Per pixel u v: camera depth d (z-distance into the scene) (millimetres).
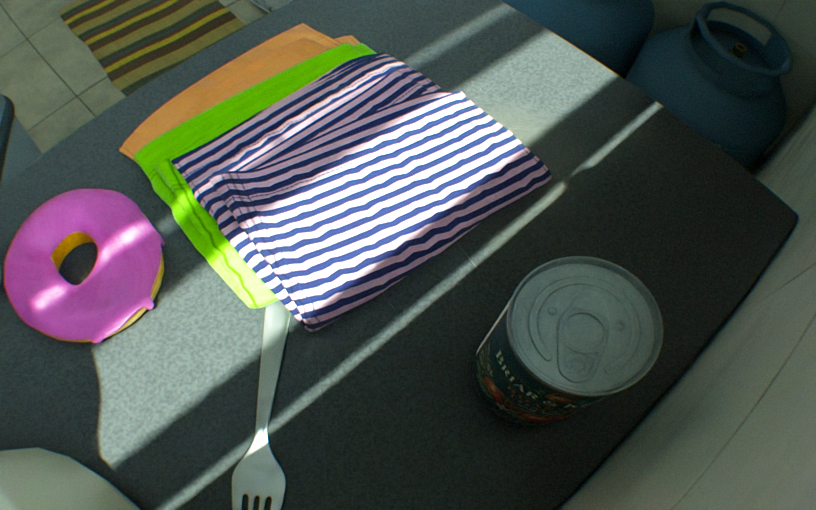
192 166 372
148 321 356
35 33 1609
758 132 1127
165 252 377
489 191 381
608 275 273
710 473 189
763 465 155
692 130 437
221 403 338
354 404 341
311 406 340
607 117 437
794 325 240
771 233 401
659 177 416
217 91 428
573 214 400
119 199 354
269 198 361
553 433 337
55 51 1570
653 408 355
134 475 316
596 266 275
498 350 279
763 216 407
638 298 269
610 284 271
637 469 270
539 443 335
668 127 437
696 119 1137
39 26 1623
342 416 338
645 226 398
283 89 417
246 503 314
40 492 228
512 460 330
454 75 447
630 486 255
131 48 1561
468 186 381
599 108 440
